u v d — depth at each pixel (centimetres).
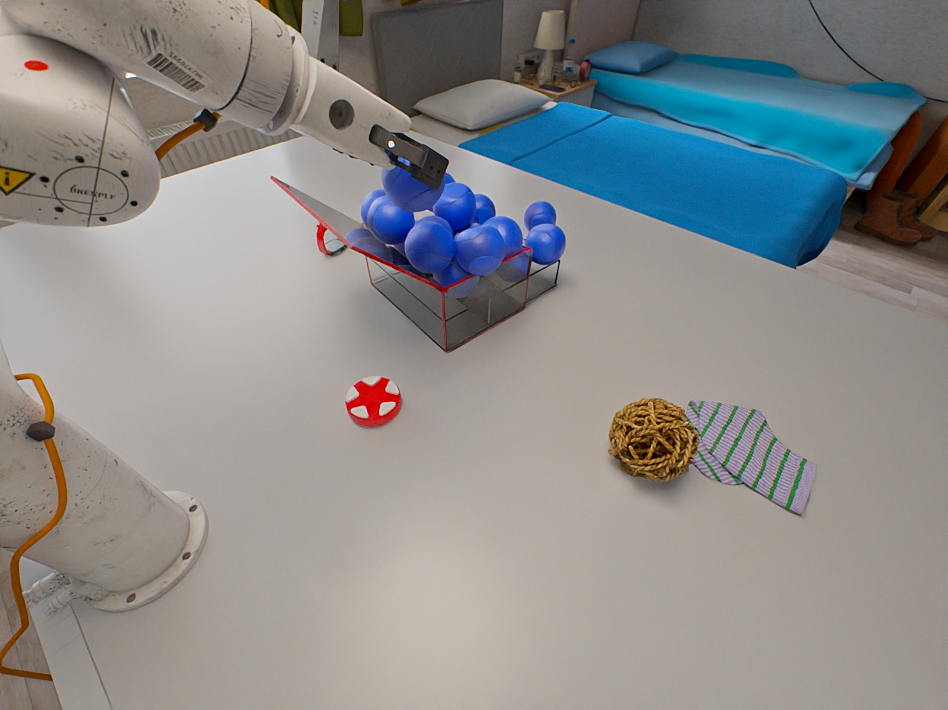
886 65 248.4
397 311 73.0
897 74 247.4
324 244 81.6
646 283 78.9
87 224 24.4
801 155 226.2
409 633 40.5
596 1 276.9
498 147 185.8
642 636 40.4
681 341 68.3
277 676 38.1
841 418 58.0
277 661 38.9
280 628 40.7
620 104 276.6
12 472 28.1
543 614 41.6
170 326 70.1
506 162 178.4
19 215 22.1
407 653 39.4
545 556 45.4
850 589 43.3
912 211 238.4
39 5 19.8
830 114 225.1
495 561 45.0
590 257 84.8
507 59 258.7
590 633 40.5
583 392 60.9
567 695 37.3
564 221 94.6
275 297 75.5
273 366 64.1
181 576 43.3
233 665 38.7
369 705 36.8
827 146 217.7
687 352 66.6
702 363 65.0
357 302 74.6
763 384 62.1
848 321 71.8
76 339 67.9
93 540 35.2
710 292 77.1
